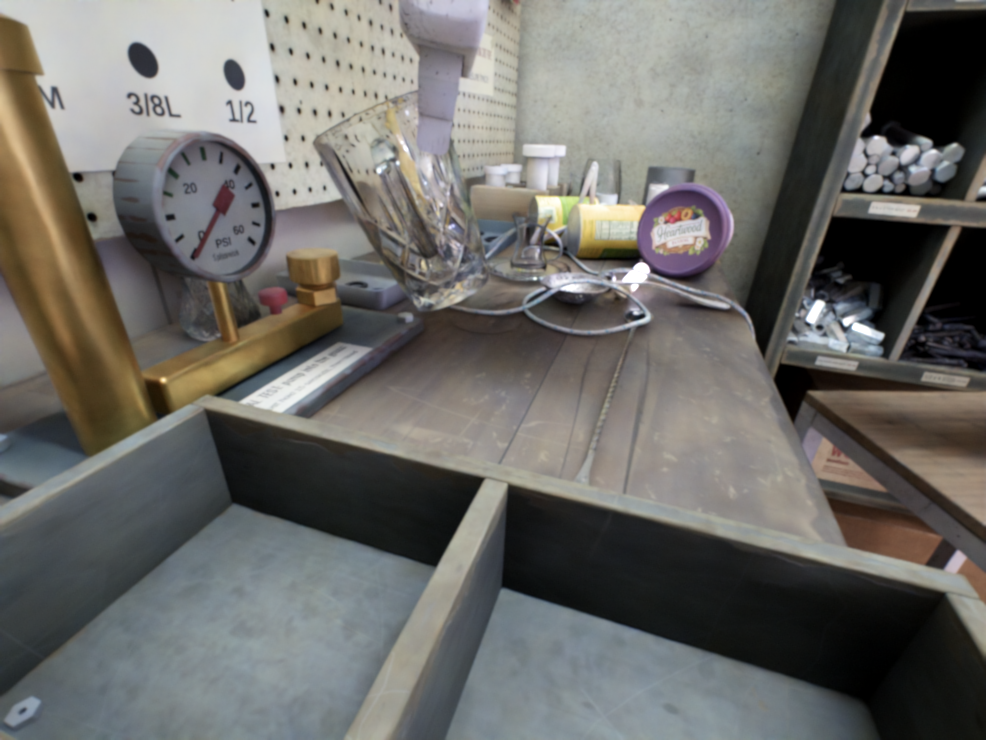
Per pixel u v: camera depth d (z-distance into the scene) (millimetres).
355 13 531
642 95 1082
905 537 1057
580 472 230
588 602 159
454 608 111
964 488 538
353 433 167
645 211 592
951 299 1028
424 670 97
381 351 345
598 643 152
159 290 393
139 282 376
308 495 183
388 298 450
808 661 140
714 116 1056
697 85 1041
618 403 309
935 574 121
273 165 459
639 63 1057
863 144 807
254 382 291
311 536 188
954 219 763
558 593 162
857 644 132
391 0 590
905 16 725
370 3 552
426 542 172
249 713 130
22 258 176
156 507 167
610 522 141
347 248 629
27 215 172
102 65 307
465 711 133
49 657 142
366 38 557
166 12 339
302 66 470
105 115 314
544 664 145
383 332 372
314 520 189
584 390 323
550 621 159
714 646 149
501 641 152
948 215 764
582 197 680
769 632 140
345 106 542
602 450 261
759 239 1132
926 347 887
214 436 185
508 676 142
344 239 619
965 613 111
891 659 130
